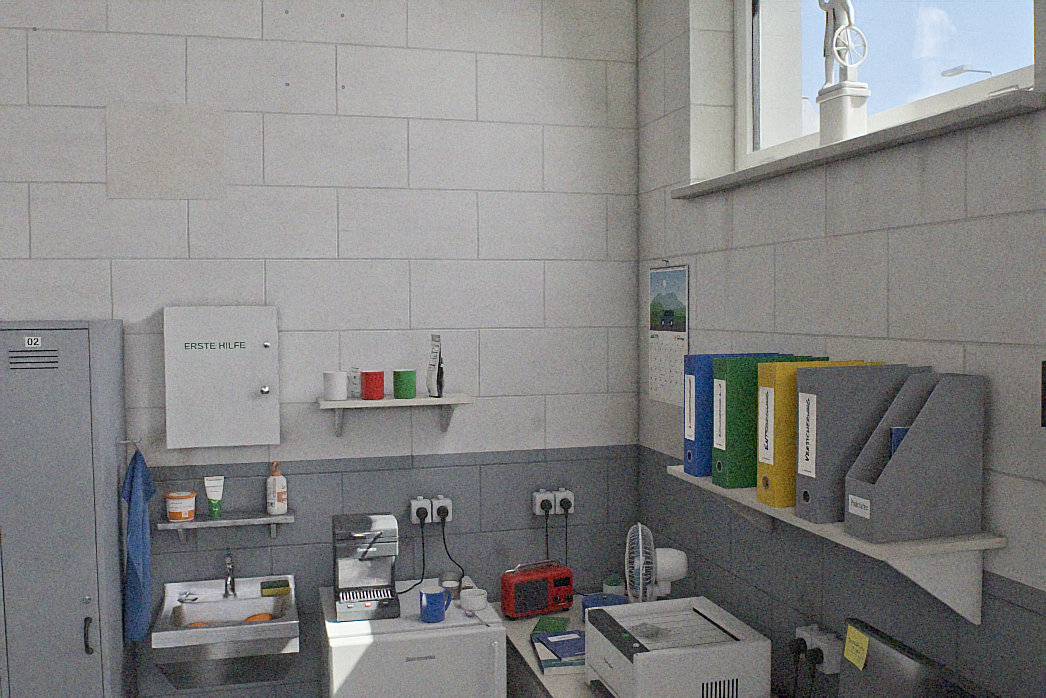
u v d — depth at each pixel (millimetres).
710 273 2969
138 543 2853
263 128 3165
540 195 3435
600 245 3505
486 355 3408
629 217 3531
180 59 3083
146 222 3079
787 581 2551
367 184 3267
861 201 2198
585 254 3491
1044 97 1649
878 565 2159
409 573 3368
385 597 2966
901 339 2067
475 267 3382
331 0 3205
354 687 2740
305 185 3211
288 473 3239
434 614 2879
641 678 2295
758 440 2122
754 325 2705
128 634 2862
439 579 3116
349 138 3243
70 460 2570
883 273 2124
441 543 3394
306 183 3212
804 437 1936
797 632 2408
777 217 2568
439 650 2803
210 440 3021
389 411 3323
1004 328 1767
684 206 3144
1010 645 1759
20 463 2536
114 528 2788
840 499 1913
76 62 2998
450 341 3370
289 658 2929
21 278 2984
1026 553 1720
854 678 1888
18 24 2945
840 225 2283
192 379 2998
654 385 3407
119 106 3038
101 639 2611
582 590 3547
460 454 3398
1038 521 1691
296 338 3226
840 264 2287
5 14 2933
